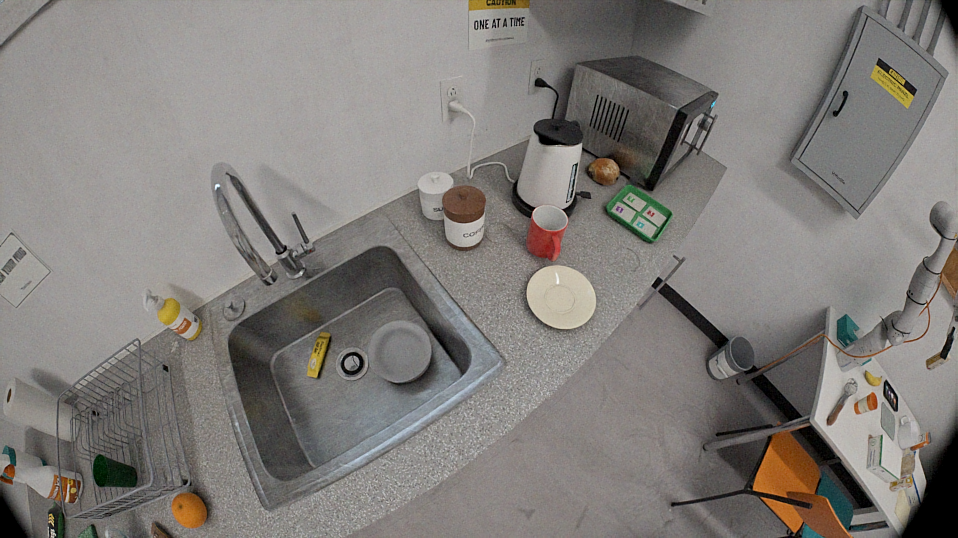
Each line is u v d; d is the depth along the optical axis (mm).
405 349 685
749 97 735
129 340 440
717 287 1205
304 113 508
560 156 611
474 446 407
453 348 627
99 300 344
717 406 1072
